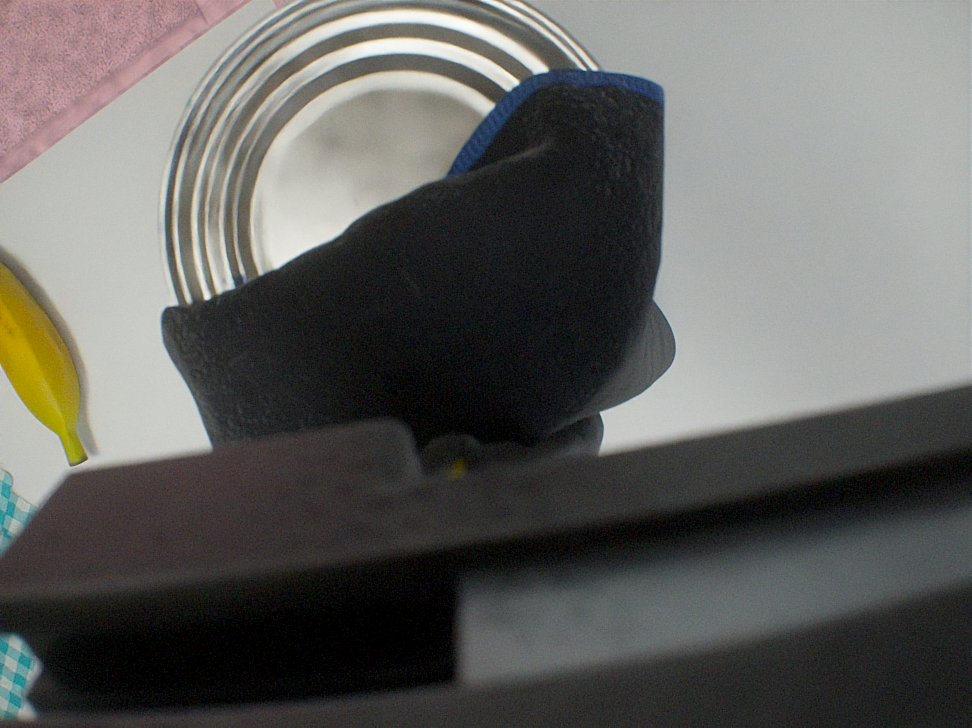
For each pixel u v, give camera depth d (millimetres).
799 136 313
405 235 117
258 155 126
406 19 122
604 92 118
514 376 125
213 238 128
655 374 206
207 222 128
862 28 304
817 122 312
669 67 309
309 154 126
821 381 331
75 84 308
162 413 338
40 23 303
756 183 317
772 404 333
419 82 124
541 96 116
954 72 306
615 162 115
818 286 324
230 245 129
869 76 308
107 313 330
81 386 336
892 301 324
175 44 306
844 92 309
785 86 309
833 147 314
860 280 323
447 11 121
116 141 317
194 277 129
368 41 122
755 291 325
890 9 302
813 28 305
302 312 119
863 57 306
